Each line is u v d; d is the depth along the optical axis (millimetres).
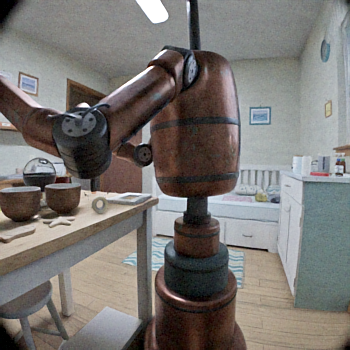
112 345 802
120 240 2528
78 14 2063
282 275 1754
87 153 348
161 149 714
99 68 3517
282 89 2985
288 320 1205
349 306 1181
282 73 2971
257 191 2741
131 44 2769
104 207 716
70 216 651
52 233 491
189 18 817
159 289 791
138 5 1995
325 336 1023
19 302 645
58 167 2299
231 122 690
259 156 3148
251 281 1682
